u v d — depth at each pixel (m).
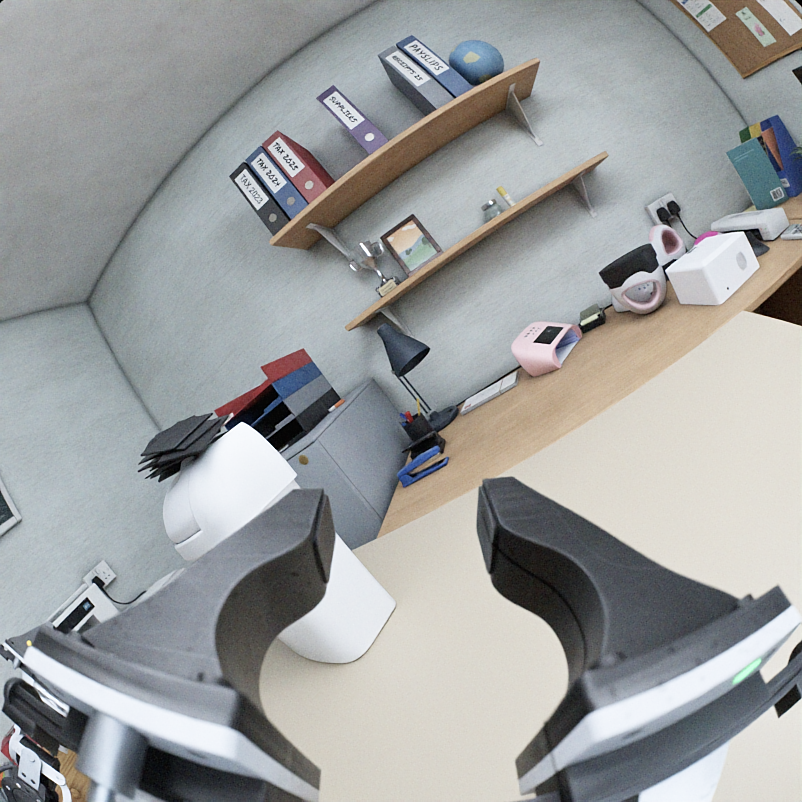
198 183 1.418
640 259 0.846
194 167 1.394
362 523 1.016
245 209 1.428
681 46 0.756
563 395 0.913
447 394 1.527
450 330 1.447
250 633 0.068
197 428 0.474
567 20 0.885
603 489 0.475
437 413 1.421
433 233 1.344
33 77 0.318
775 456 0.268
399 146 1.029
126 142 1.003
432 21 1.013
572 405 0.832
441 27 1.021
